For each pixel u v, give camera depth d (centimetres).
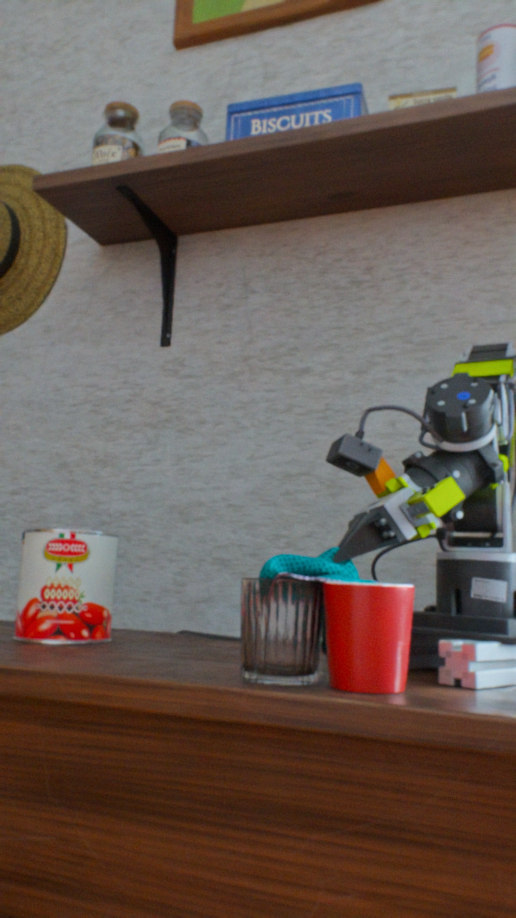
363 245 125.5
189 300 135.9
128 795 65.7
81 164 150.5
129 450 134.8
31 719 69.3
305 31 137.0
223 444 128.3
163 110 145.5
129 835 65.8
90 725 67.0
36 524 139.2
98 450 137.2
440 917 56.3
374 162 112.0
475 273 117.8
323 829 59.4
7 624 118.4
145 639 101.3
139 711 65.1
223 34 142.0
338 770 58.8
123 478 134.2
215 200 125.2
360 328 123.1
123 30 152.6
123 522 132.6
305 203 124.8
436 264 120.3
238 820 62.0
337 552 68.6
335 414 122.0
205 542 126.3
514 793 54.1
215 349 132.1
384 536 68.4
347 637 60.8
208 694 60.5
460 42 125.7
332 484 120.1
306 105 112.9
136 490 132.8
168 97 145.6
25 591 91.7
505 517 77.8
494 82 105.8
